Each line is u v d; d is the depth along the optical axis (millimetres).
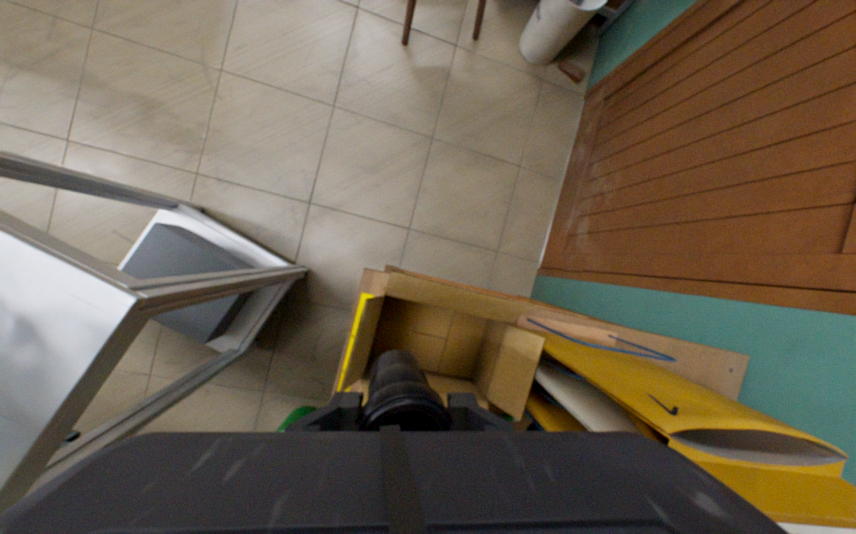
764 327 503
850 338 411
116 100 986
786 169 536
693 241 672
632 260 808
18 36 930
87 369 342
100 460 86
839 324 423
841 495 195
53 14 941
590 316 836
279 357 1134
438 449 97
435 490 81
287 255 1112
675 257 690
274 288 973
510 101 1215
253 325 970
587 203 1087
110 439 510
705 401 230
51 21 941
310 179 1106
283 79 1066
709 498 79
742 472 192
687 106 775
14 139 947
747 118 622
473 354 412
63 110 963
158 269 824
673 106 819
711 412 213
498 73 1198
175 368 1075
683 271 664
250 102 1054
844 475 388
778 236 527
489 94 1198
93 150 985
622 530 74
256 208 1082
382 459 91
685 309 637
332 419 132
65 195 981
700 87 748
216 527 68
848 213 452
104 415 1047
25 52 936
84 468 83
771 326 494
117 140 994
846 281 428
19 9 926
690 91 773
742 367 503
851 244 433
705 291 607
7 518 68
